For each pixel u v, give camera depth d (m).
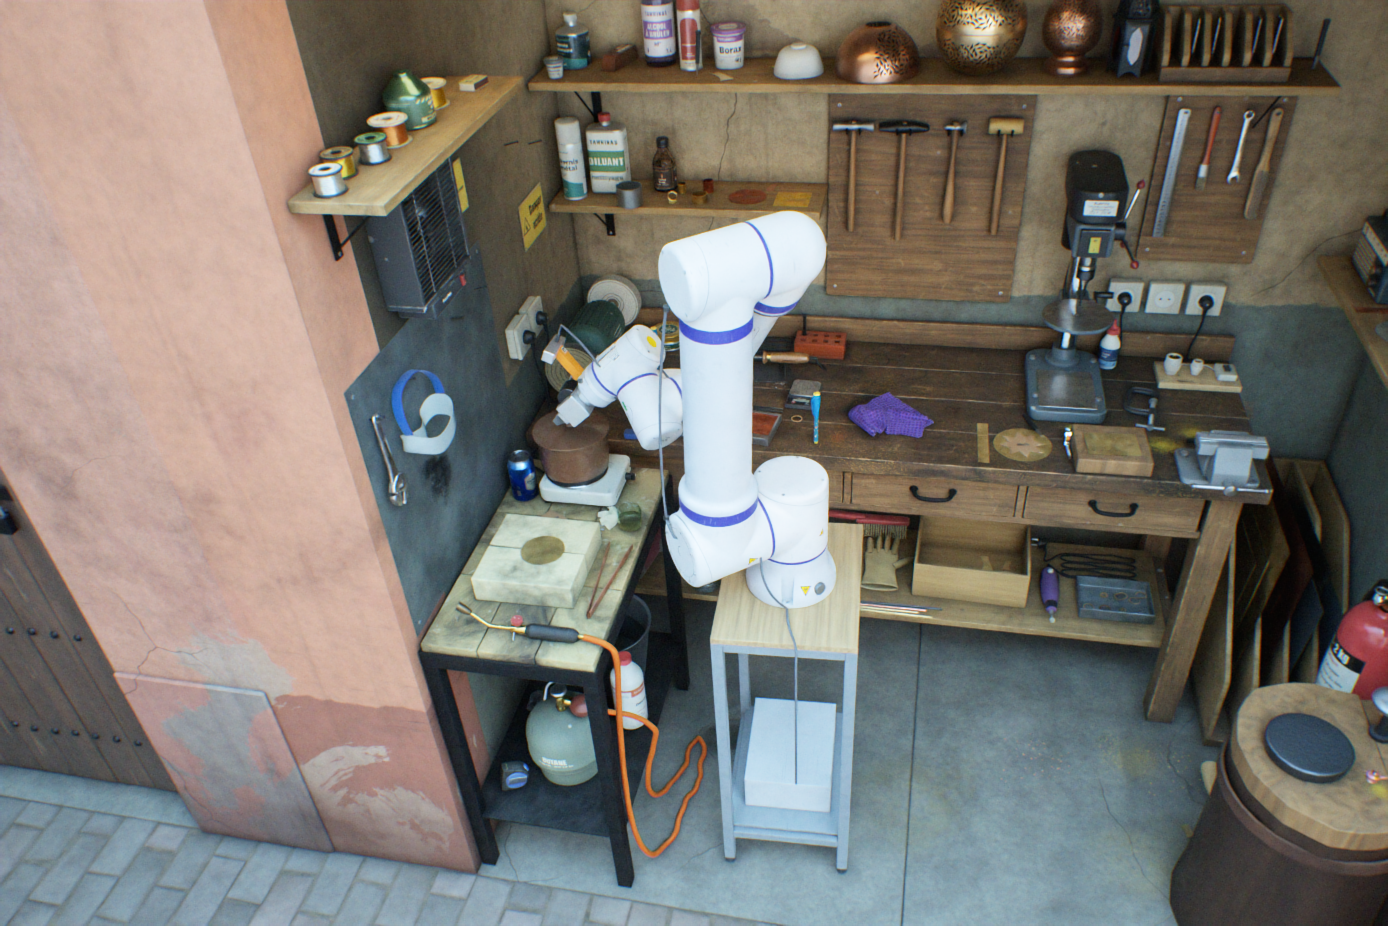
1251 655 2.803
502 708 2.825
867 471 2.638
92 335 1.896
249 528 2.120
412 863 2.787
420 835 2.687
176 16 1.497
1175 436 2.616
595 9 2.689
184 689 2.493
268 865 2.800
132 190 1.691
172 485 2.091
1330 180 2.567
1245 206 2.611
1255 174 2.558
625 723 2.811
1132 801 2.798
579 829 2.590
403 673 2.298
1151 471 2.483
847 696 2.283
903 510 2.749
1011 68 2.480
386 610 2.183
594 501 2.600
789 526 2.170
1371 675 2.361
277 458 1.984
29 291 1.865
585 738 2.609
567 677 2.237
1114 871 2.641
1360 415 2.803
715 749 3.015
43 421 2.058
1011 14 2.326
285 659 2.358
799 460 2.242
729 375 1.859
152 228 1.727
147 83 1.571
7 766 3.118
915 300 2.984
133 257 1.771
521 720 2.875
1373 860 2.072
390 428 2.096
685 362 1.874
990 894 2.612
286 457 1.978
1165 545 3.189
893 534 3.321
